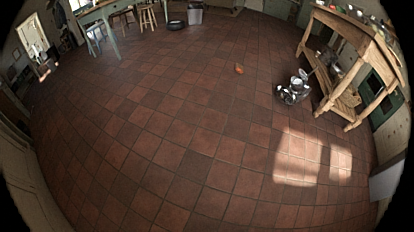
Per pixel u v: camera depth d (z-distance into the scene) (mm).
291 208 475
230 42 1481
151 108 863
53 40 1630
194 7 1613
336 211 354
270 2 2983
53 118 758
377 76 556
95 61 1317
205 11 2641
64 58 1694
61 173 487
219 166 655
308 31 1049
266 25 2278
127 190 542
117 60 1262
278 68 1210
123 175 590
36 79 1423
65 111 820
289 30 2423
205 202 541
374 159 453
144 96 926
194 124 801
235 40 1533
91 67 1235
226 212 507
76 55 1610
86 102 889
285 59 1358
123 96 926
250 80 1055
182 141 735
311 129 780
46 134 636
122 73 1103
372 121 694
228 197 555
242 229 443
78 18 741
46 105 859
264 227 435
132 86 991
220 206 528
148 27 1914
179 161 666
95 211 418
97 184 525
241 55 1296
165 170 633
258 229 432
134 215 464
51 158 523
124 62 1222
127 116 820
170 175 618
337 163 584
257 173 625
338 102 671
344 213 306
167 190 570
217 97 931
